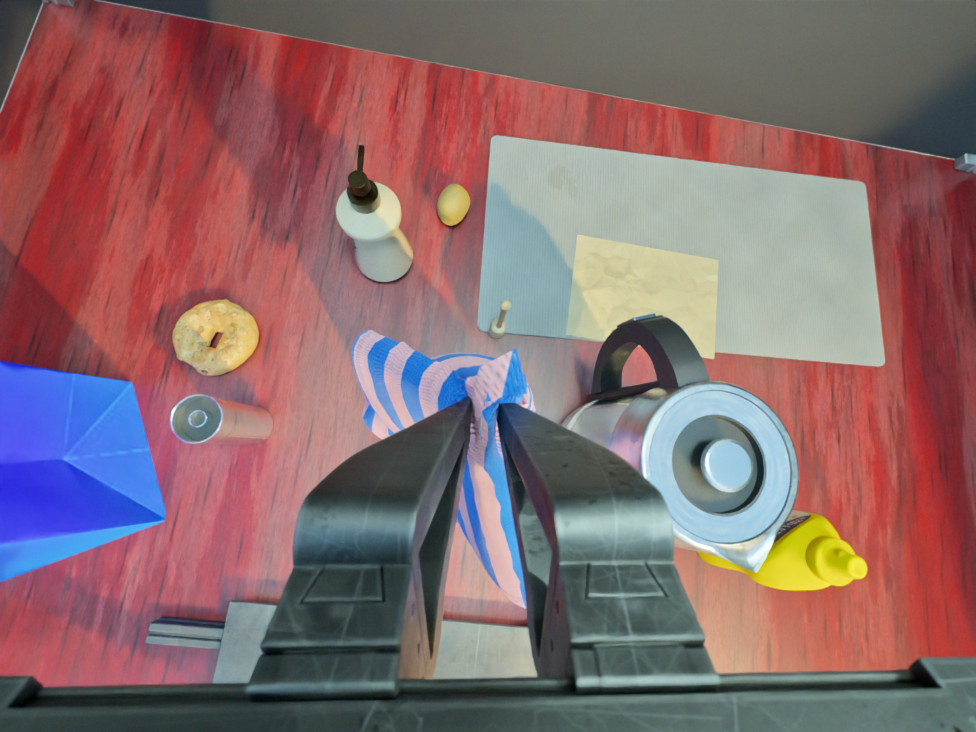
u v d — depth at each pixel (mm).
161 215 557
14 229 536
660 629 61
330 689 55
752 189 648
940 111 619
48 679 455
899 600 560
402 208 592
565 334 577
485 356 200
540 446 96
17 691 55
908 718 53
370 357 193
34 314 520
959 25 507
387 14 574
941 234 672
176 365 525
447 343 563
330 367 543
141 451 495
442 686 58
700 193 638
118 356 521
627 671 57
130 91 584
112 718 53
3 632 459
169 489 500
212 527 497
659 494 73
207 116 588
